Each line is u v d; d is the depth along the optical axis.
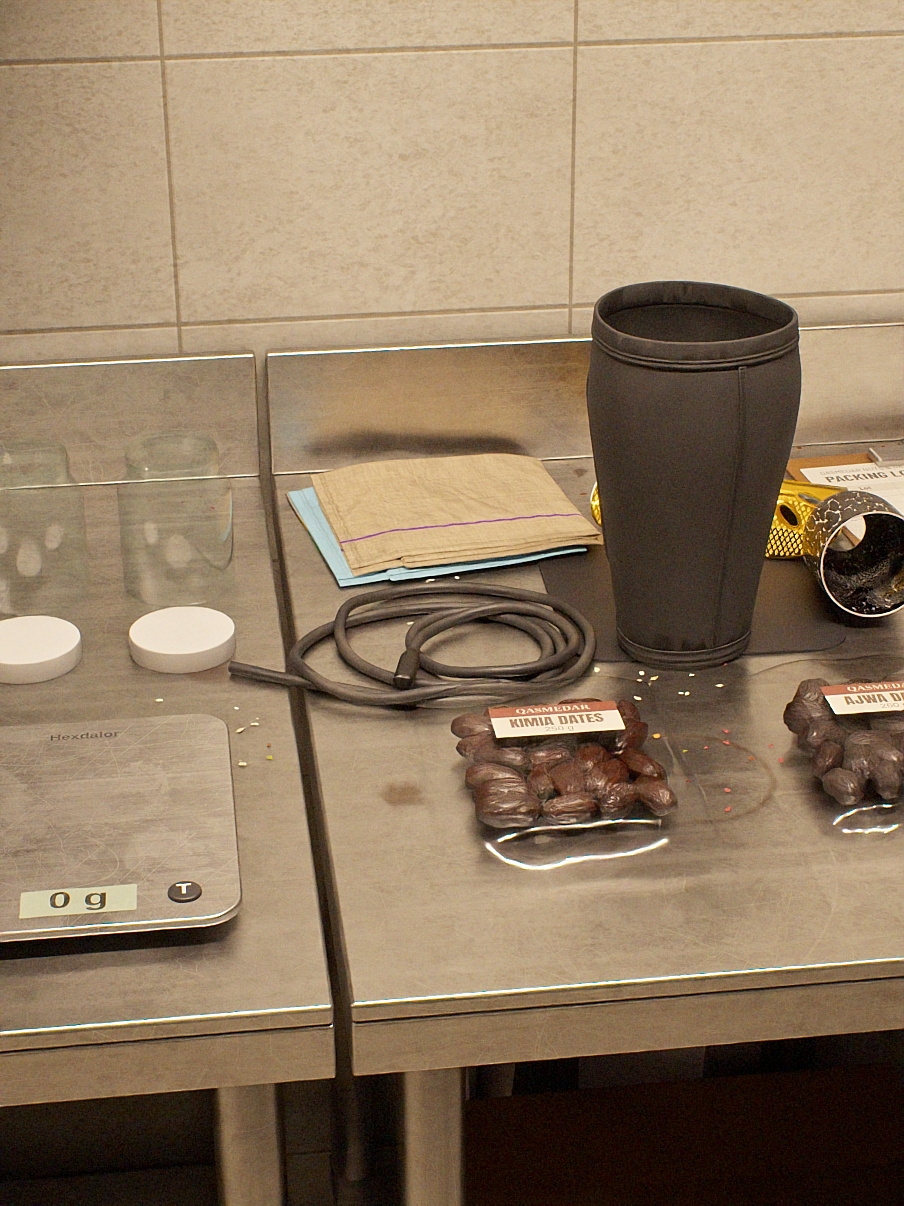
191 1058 1.097
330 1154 1.989
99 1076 1.094
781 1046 2.038
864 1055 1.859
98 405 1.663
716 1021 1.129
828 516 1.469
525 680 1.398
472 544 1.558
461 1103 1.174
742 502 1.355
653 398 1.313
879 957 1.129
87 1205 1.930
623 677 1.405
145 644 1.417
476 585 1.512
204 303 1.657
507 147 1.635
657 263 1.690
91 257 1.631
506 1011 1.110
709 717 1.357
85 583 1.535
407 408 1.697
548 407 1.712
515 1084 2.017
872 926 1.154
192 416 1.677
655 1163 1.616
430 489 1.648
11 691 1.393
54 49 1.562
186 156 1.607
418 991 1.105
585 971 1.119
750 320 1.399
